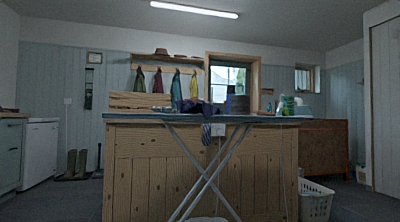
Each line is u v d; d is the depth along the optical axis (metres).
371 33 2.620
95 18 2.980
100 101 3.162
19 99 2.900
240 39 3.663
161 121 1.384
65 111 3.037
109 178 1.303
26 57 2.941
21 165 2.171
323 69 4.234
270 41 3.729
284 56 4.019
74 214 1.797
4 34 2.650
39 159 2.497
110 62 3.220
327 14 2.744
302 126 2.739
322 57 4.248
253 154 1.563
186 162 1.435
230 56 3.732
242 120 0.988
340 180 2.979
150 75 3.364
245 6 2.587
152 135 1.383
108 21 3.066
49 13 2.860
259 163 1.575
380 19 2.478
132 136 1.351
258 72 3.851
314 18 2.858
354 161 3.575
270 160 1.600
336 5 2.526
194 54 3.565
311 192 1.872
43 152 2.581
